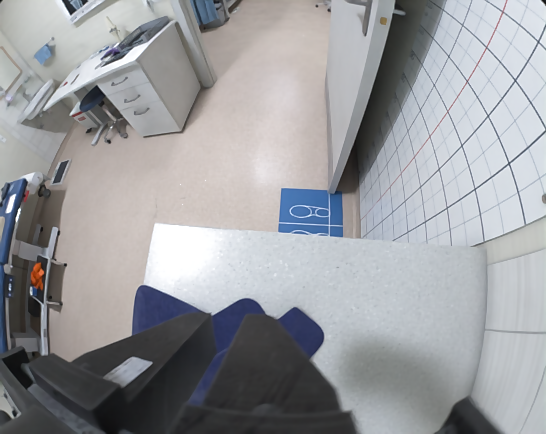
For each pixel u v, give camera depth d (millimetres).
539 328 99
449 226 367
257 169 1351
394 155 670
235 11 2303
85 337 1125
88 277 1255
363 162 1071
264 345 73
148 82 987
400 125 600
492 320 201
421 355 224
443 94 334
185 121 1543
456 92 285
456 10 157
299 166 1331
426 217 467
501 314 184
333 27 858
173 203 1341
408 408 201
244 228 1250
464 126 288
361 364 233
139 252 1269
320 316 257
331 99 1137
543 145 104
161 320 268
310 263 277
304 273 274
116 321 1150
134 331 269
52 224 1449
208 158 1413
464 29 172
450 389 196
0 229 750
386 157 747
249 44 1855
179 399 59
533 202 141
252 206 1283
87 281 1247
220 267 285
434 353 221
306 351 241
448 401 189
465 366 203
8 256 776
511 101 144
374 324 246
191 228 305
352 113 639
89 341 1115
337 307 258
